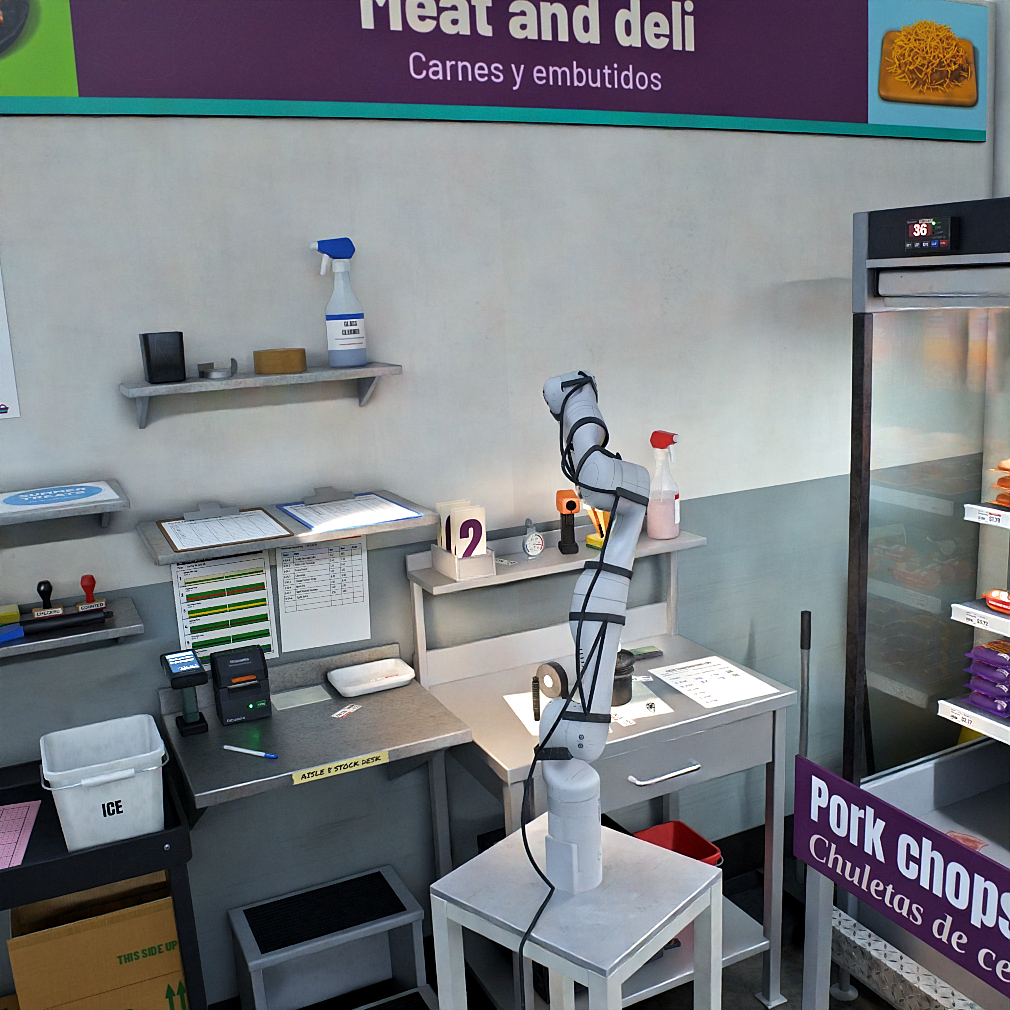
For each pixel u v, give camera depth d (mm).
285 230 2237
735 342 2824
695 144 2664
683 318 2735
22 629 1964
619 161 2573
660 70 2567
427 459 2476
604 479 1725
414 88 2298
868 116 2888
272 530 2046
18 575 2109
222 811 2391
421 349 2423
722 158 2708
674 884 1768
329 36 2195
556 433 2621
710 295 2762
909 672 3360
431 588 2336
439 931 1808
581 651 1719
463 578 2363
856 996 2584
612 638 1722
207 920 2417
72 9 1967
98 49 2000
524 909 1718
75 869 1773
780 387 2920
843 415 3044
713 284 2760
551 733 1686
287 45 2160
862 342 2369
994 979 628
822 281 2926
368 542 2444
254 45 2130
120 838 1853
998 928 621
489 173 2425
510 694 2468
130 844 1810
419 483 2477
